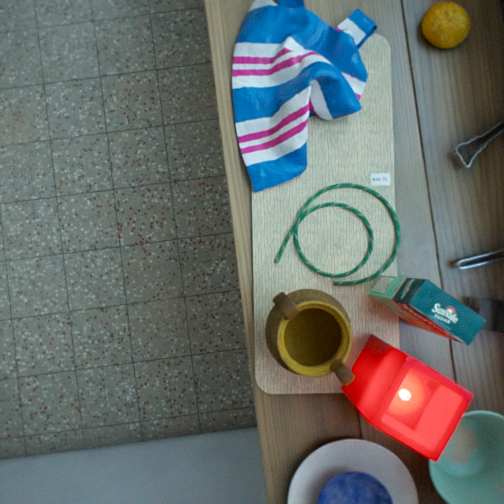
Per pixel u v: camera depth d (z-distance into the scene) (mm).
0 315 1459
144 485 1140
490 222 704
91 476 1232
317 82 649
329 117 683
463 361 696
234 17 717
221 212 1469
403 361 546
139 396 1448
